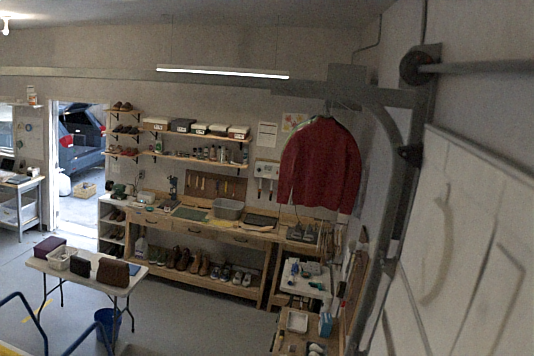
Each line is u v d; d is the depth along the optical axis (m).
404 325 1.071
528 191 0.517
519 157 0.629
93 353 3.523
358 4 2.259
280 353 2.241
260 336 3.712
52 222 6.182
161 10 3.408
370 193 2.355
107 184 5.192
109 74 1.902
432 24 1.306
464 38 0.975
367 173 2.561
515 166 0.605
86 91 5.352
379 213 1.991
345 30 3.662
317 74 3.900
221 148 4.433
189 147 4.796
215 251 4.892
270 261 4.508
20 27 5.396
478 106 0.861
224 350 3.537
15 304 4.256
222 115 4.515
